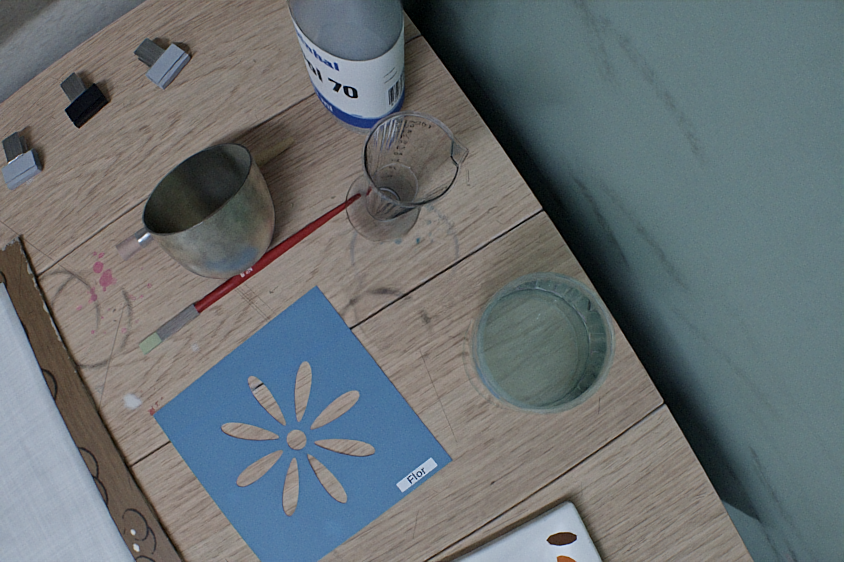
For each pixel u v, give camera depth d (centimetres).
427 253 48.8
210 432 46.6
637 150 40.1
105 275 48.0
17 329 46.7
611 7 33.1
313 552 45.7
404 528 46.2
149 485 46.0
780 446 42.3
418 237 49.0
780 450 42.6
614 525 46.5
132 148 49.4
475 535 46.2
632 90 36.5
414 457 46.8
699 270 41.2
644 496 46.8
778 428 41.4
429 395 47.5
